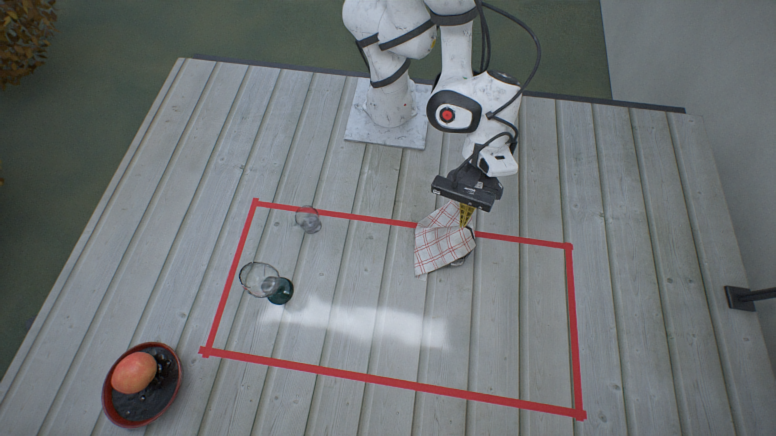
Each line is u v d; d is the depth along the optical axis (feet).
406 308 3.010
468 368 2.812
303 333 2.932
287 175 3.565
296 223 3.345
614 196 3.438
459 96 2.135
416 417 2.674
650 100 5.803
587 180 3.514
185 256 3.218
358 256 3.205
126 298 3.064
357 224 3.336
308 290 3.081
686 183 3.492
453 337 2.910
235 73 4.147
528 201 3.423
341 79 4.095
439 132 3.772
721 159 4.261
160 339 2.921
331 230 3.313
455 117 2.175
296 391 2.754
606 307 3.001
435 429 2.641
